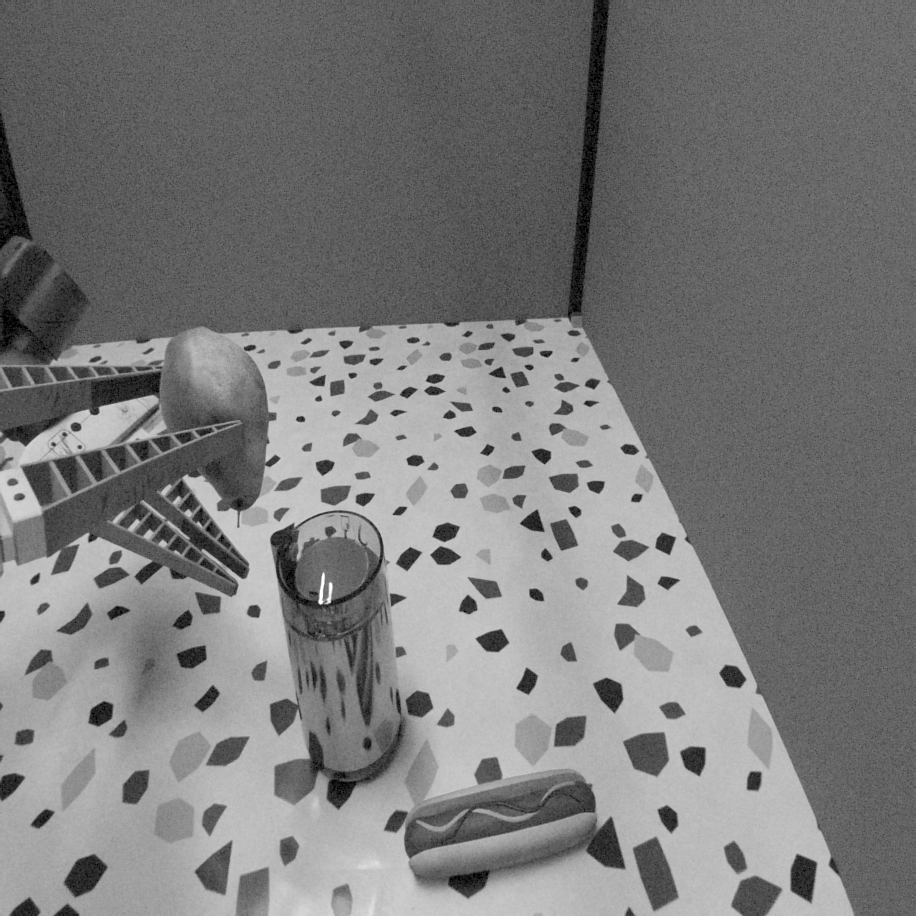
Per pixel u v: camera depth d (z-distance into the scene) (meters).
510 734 0.464
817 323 0.395
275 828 0.411
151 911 0.365
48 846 0.391
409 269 0.982
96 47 0.783
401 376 0.893
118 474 0.243
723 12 0.488
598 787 0.430
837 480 0.379
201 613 0.558
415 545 0.623
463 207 0.938
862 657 0.354
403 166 0.902
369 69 0.833
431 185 0.919
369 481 0.705
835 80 0.352
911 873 0.294
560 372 0.894
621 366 0.819
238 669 0.512
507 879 0.385
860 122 0.332
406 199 0.927
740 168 0.485
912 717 0.306
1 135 0.812
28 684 0.493
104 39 0.780
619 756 0.447
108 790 0.426
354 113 0.861
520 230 0.960
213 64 0.813
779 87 0.417
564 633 0.536
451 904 0.374
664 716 0.471
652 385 0.710
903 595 0.317
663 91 0.632
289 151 0.881
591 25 0.817
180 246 0.938
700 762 0.440
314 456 0.744
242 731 0.468
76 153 0.852
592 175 0.904
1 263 0.384
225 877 0.385
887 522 0.331
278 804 0.424
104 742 0.456
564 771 0.408
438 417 0.807
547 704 0.483
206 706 0.484
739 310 0.503
